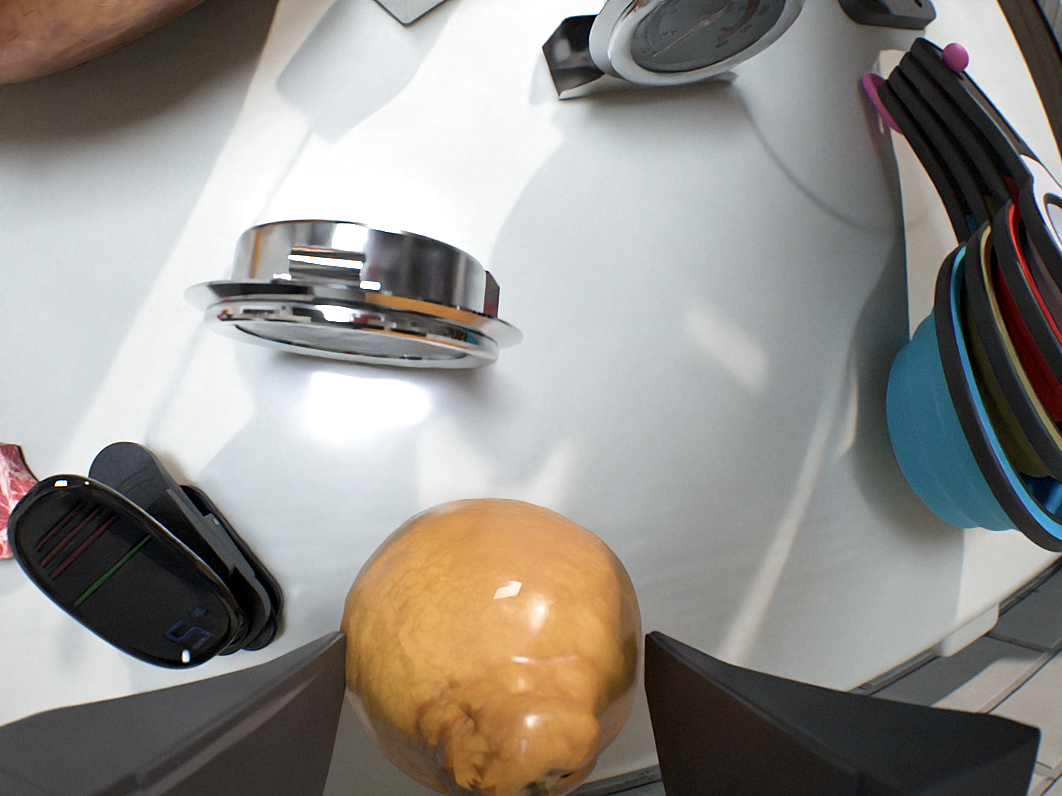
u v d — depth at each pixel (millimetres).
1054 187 115
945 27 212
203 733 51
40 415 146
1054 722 137
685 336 169
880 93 178
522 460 159
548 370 163
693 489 162
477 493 156
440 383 160
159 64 167
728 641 155
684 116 181
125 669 137
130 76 165
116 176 160
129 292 155
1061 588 249
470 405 160
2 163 156
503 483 157
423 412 158
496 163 171
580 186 173
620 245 171
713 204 177
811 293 176
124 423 149
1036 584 276
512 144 173
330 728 89
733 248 175
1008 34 224
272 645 144
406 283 95
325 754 84
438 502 155
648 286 170
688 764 71
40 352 149
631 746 147
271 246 95
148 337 154
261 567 144
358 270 78
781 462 166
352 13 176
